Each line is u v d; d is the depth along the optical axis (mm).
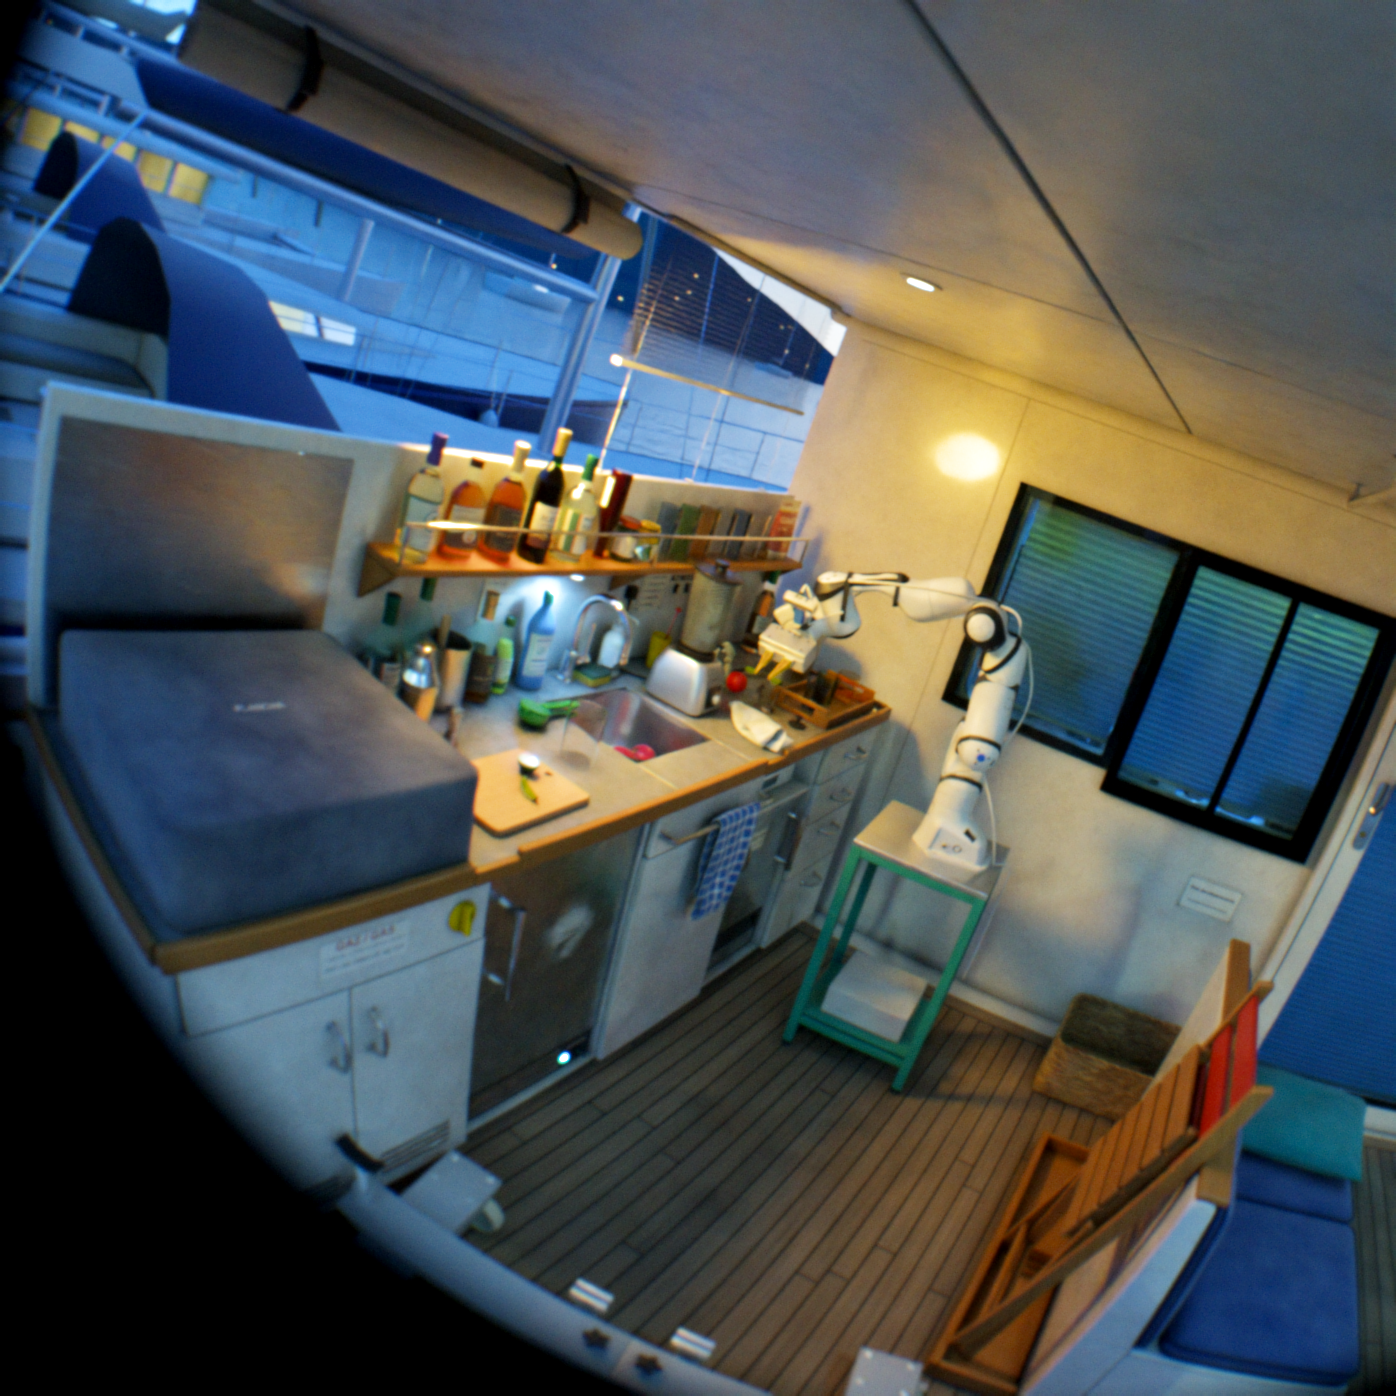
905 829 2475
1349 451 1930
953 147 848
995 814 3048
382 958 1032
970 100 707
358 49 1183
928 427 3282
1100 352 1888
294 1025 839
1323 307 910
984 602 2458
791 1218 1543
